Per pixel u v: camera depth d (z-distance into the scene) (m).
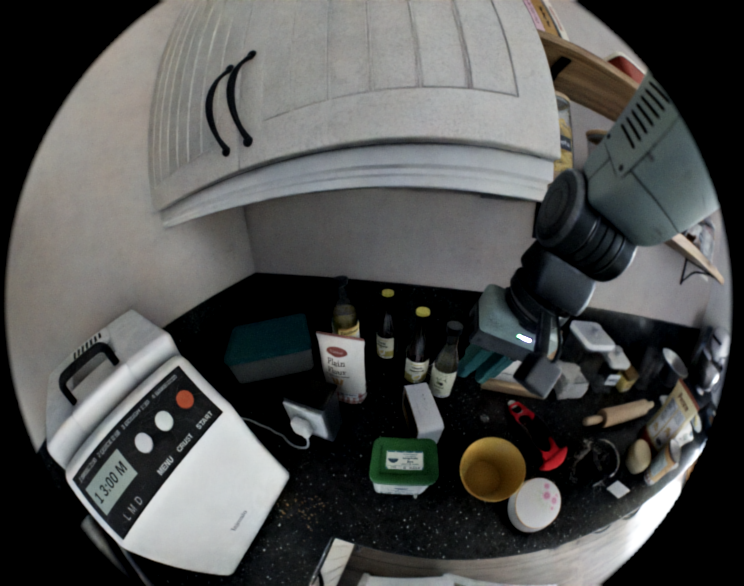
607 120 0.191
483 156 0.177
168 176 0.284
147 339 0.183
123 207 0.268
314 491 0.298
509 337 0.178
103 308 0.255
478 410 0.446
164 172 0.283
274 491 0.256
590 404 0.359
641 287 0.344
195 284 0.551
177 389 0.174
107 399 0.103
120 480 0.059
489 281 0.563
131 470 0.078
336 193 0.582
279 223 0.683
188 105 0.197
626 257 0.076
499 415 0.422
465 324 0.631
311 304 0.780
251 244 0.761
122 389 0.127
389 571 0.477
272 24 0.109
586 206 0.081
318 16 0.102
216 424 0.184
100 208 0.201
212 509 0.138
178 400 0.164
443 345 0.684
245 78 0.166
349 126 0.183
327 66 0.149
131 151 0.227
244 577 0.108
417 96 0.149
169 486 0.101
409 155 0.201
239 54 0.141
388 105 0.162
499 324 0.174
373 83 0.153
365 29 0.112
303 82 0.163
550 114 0.110
